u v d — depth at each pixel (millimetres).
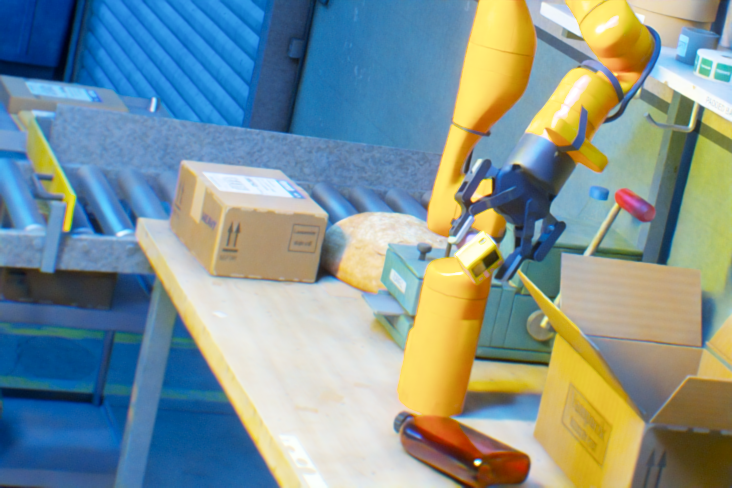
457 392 2695
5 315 3894
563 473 2583
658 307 2747
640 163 3450
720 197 3177
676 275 2773
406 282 2938
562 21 3087
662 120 3397
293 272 3143
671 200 3327
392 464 2482
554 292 2983
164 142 3800
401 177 3998
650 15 2965
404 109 4580
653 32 2430
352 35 5005
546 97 3855
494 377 2906
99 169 3728
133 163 3787
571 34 3141
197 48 6219
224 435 4848
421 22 4557
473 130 2643
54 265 3284
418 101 4503
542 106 3867
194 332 2896
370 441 2543
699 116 3279
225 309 2941
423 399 2685
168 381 5127
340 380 2746
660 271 2765
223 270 3090
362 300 3137
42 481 4002
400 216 3280
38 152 3586
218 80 5933
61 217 3269
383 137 4685
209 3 6164
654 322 2737
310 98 5253
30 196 3469
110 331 4424
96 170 3702
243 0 5824
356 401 2677
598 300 2713
